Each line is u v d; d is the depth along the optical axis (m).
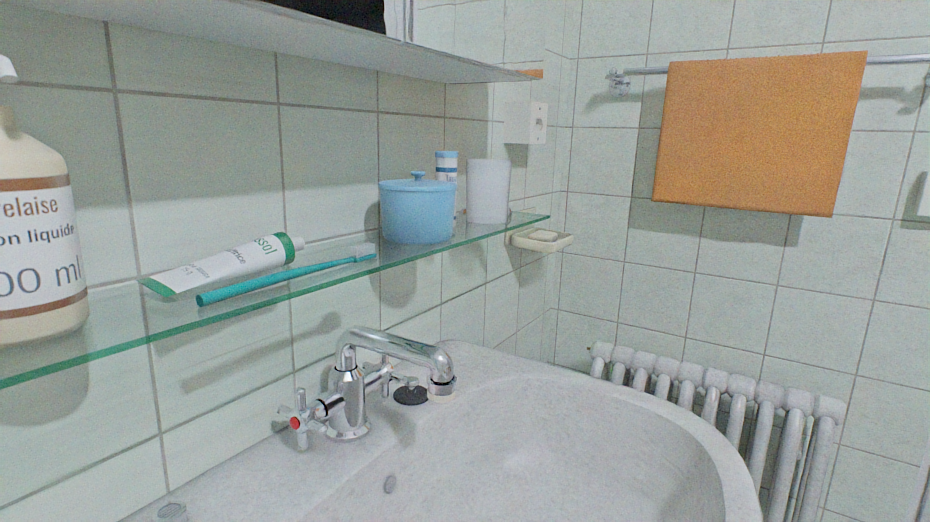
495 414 0.699
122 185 0.393
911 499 0.924
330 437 0.546
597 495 0.651
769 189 0.890
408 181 0.583
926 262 0.850
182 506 0.427
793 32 0.891
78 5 0.322
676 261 1.073
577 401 0.691
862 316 0.912
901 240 0.862
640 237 1.106
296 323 0.565
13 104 0.331
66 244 0.292
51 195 0.281
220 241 0.471
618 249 1.138
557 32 1.040
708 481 0.536
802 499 0.909
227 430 0.509
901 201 0.853
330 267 0.451
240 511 0.441
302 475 0.490
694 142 0.944
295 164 0.530
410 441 0.575
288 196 0.529
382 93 0.626
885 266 0.881
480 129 0.838
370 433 0.561
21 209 0.268
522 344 1.137
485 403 0.687
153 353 0.434
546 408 0.710
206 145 0.445
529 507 0.641
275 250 0.441
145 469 0.443
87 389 0.394
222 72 0.448
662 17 1.001
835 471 0.982
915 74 0.814
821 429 0.873
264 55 0.480
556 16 1.024
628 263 1.131
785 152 0.869
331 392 0.534
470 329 0.916
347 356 0.536
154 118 0.406
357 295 0.643
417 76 0.662
